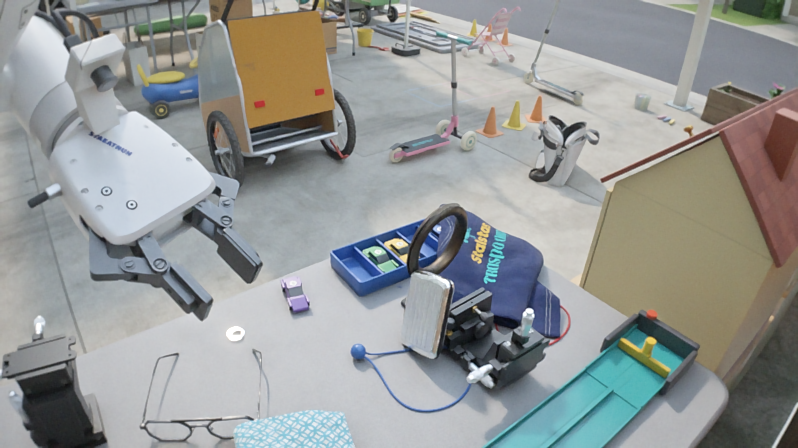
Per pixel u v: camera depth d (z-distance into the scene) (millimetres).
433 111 3630
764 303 861
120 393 619
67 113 356
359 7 6493
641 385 678
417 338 700
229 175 2540
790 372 1676
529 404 654
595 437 607
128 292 1861
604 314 809
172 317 1771
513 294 799
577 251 2270
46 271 1918
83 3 3229
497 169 2913
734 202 678
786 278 1004
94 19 4830
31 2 320
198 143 2998
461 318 705
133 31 5534
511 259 867
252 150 2403
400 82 4157
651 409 650
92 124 354
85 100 343
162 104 3254
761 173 675
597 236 885
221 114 2356
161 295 1863
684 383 689
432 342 677
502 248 885
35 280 1865
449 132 3073
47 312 1725
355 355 692
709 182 699
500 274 837
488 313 729
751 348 1114
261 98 2357
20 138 2987
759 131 714
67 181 345
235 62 2246
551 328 768
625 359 719
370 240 905
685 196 735
